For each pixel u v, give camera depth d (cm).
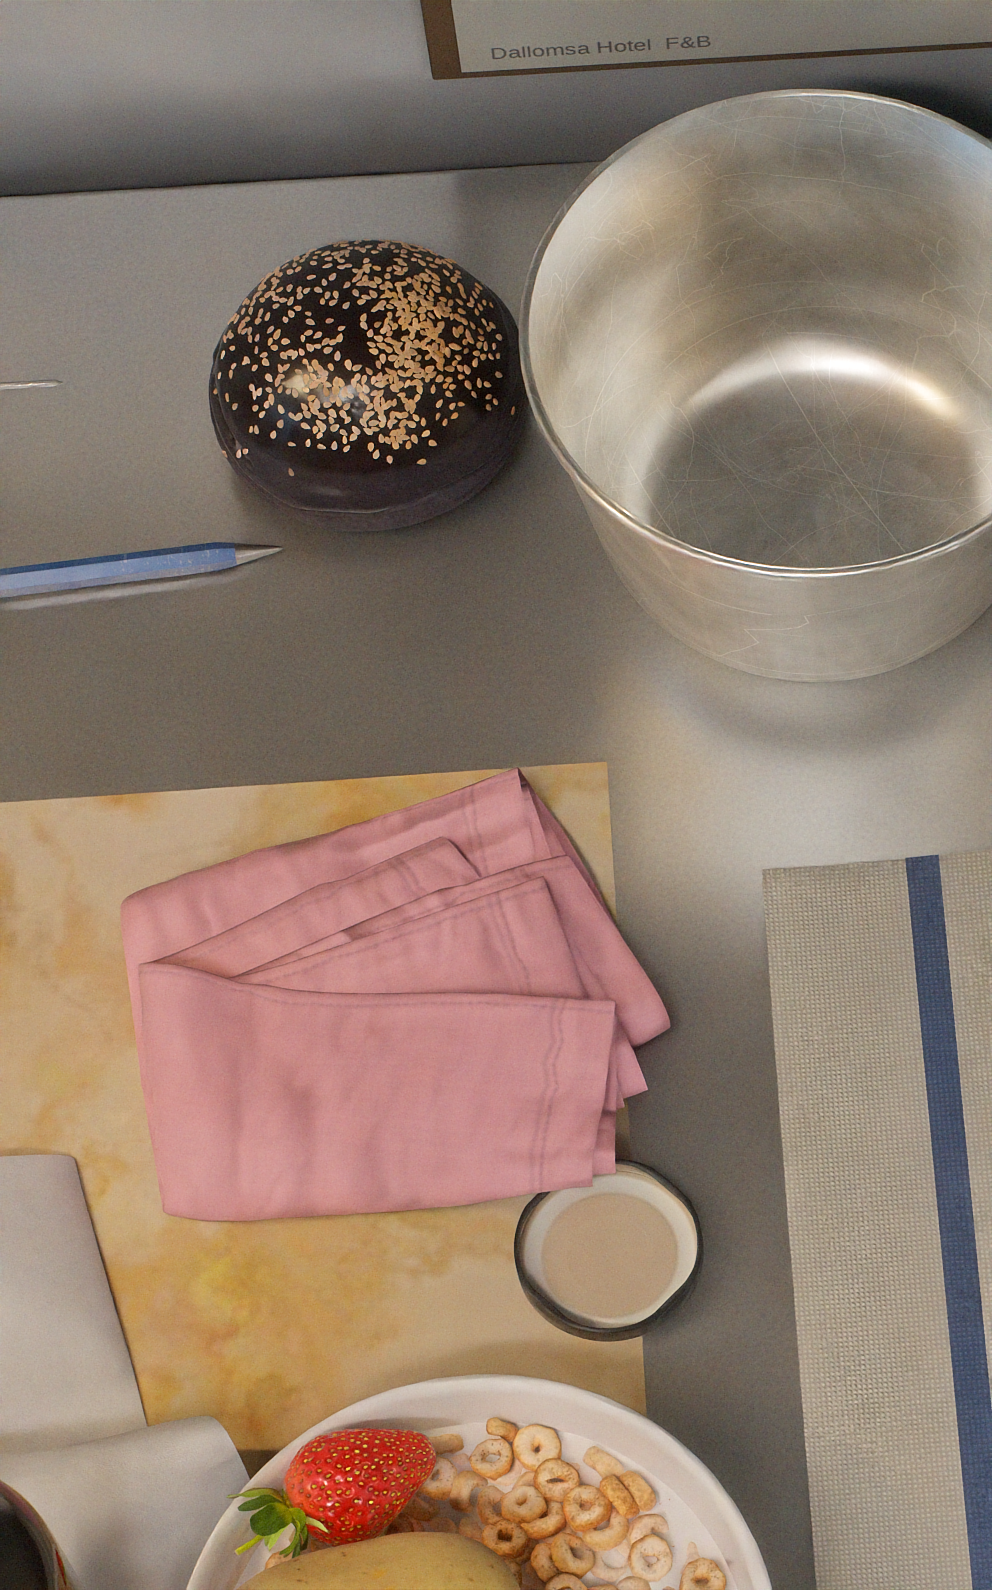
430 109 138.9
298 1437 114.4
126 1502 113.3
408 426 129.4
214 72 136.2
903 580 121.7
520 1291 122.9
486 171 139.0
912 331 133.8
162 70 135.8
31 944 127.1
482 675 131.3
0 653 131.2
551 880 127.3
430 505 131.5
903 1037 125.5
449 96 138.4
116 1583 114.7
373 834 127.8
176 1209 122.1
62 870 128.1
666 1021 125.7
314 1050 123.9
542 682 131.2
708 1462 121.0
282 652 131.4
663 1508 115.7
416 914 126.3
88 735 130.1
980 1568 118.8
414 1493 113.4
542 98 138.9
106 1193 123.9
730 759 130.3
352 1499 111.9
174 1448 113.8
